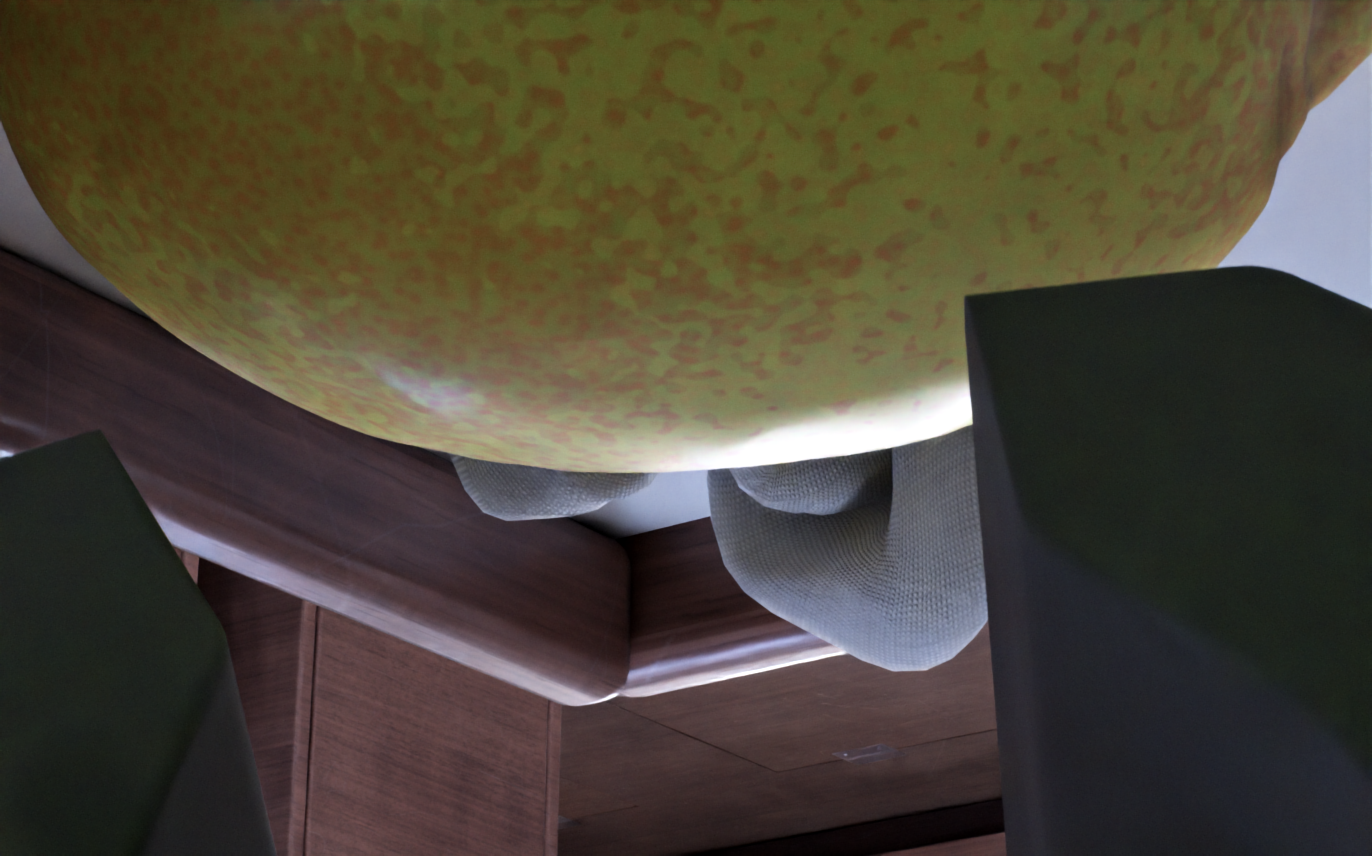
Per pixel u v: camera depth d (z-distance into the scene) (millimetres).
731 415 226
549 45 203
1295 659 101
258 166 211
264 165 211
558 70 204
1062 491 115
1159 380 124
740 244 211
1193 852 109
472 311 215
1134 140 214
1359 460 114
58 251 373
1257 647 102
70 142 219
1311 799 99
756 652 439
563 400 223
